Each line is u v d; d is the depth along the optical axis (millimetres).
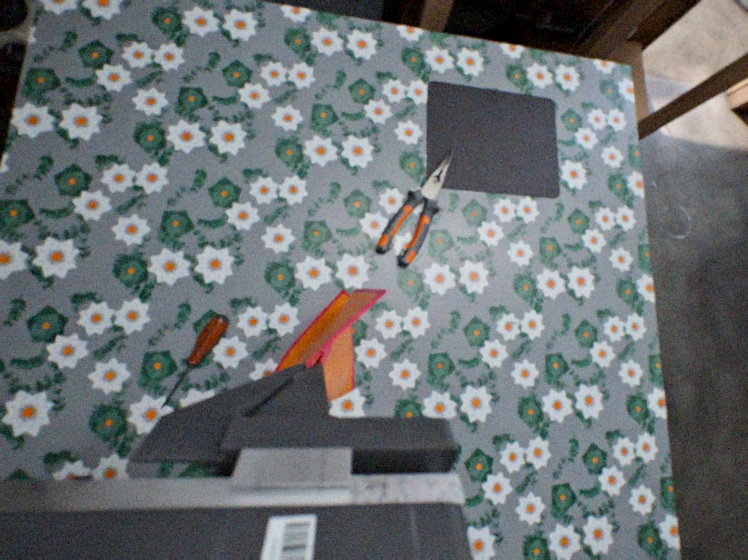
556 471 419
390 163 442
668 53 1616
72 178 373
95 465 337
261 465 50
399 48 471
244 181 406
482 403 415
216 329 353
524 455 415
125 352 356
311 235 410
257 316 385
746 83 1561
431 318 420
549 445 422
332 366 215
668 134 1539
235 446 53
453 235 443
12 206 359
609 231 486
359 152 437
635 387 456
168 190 389
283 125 425
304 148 425
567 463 423
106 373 351
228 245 391
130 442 345
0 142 649
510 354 432
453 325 424
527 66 505
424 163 451
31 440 331
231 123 413
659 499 437
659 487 440
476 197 457
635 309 474
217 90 417
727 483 1322
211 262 385
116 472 339
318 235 411
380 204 431
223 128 411
